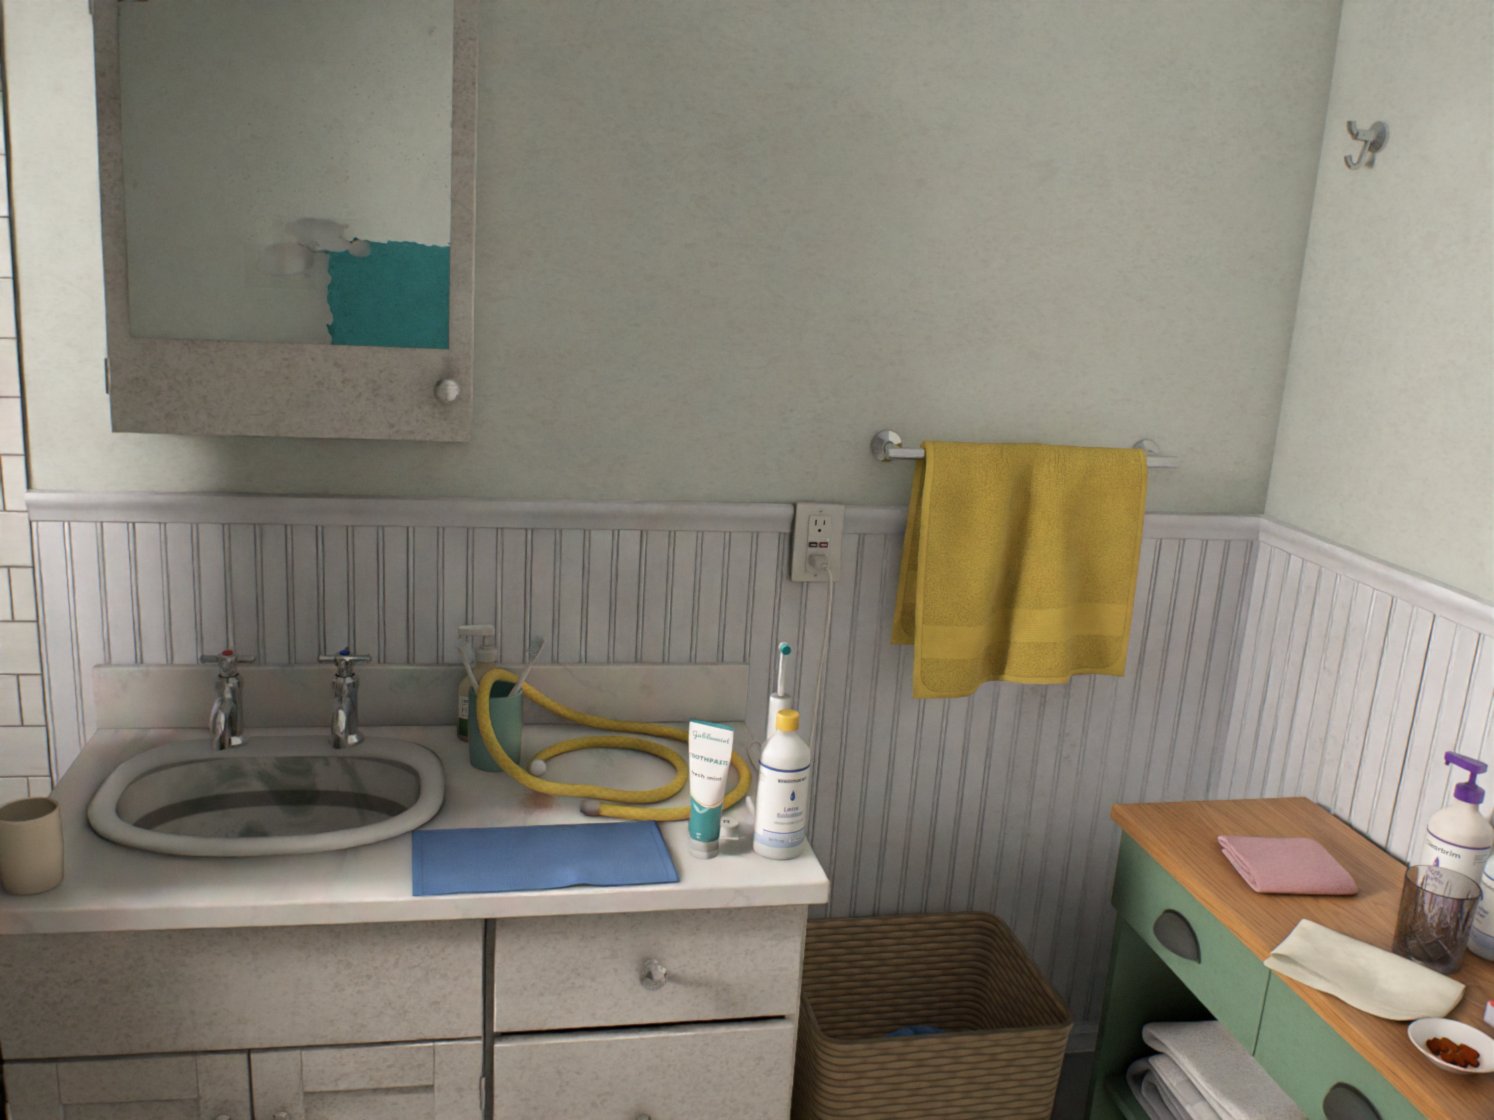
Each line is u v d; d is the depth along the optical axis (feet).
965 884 6.865
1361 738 5.867
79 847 4.627
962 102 5.803
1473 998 4.448
